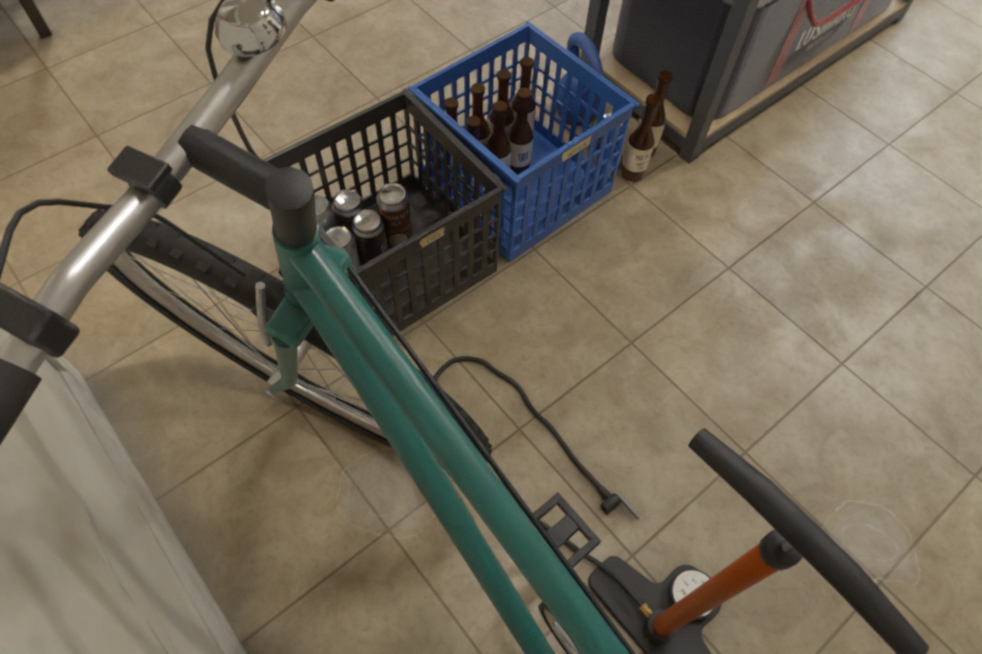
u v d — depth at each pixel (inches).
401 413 27.25
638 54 68.57
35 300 15.99
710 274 61.87
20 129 68.42
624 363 57.15
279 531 49.63
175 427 53.34
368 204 64.23
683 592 46.90
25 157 66.62
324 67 74.05
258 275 30.14
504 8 79.83
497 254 59.31
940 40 79.02
